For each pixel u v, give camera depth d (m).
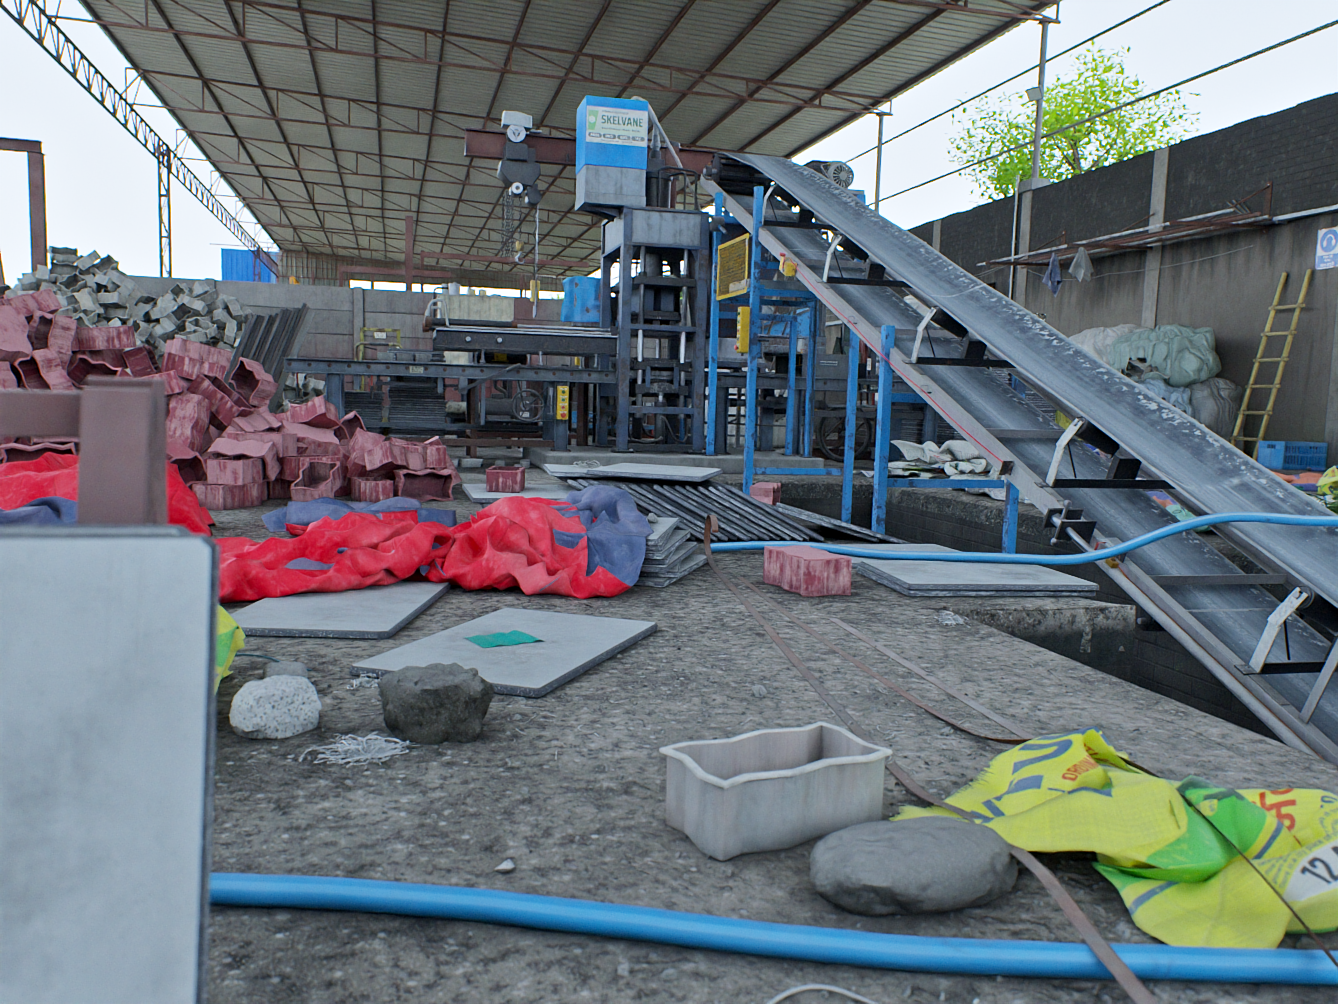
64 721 0.608
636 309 8.662
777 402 9.079
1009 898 1.252
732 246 8.509
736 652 2.422
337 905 1.164
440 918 1.162
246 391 5.972
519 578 3.028
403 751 1.692
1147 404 4.383
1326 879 1.167
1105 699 2.123
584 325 9.216
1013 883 1.244
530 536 3.195
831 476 8.345
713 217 8.015
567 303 9.145
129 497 0.689
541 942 1.117
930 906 1.174
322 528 3.164
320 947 1.096
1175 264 13.850
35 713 0.605
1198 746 1.847
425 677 1.744
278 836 1.362
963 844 1.223
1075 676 2.295
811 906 1.215
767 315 8.536
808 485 7.891
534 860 1.312
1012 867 1.253
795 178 7.982
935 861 1.189
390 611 2.657
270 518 4.292
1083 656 3.125
